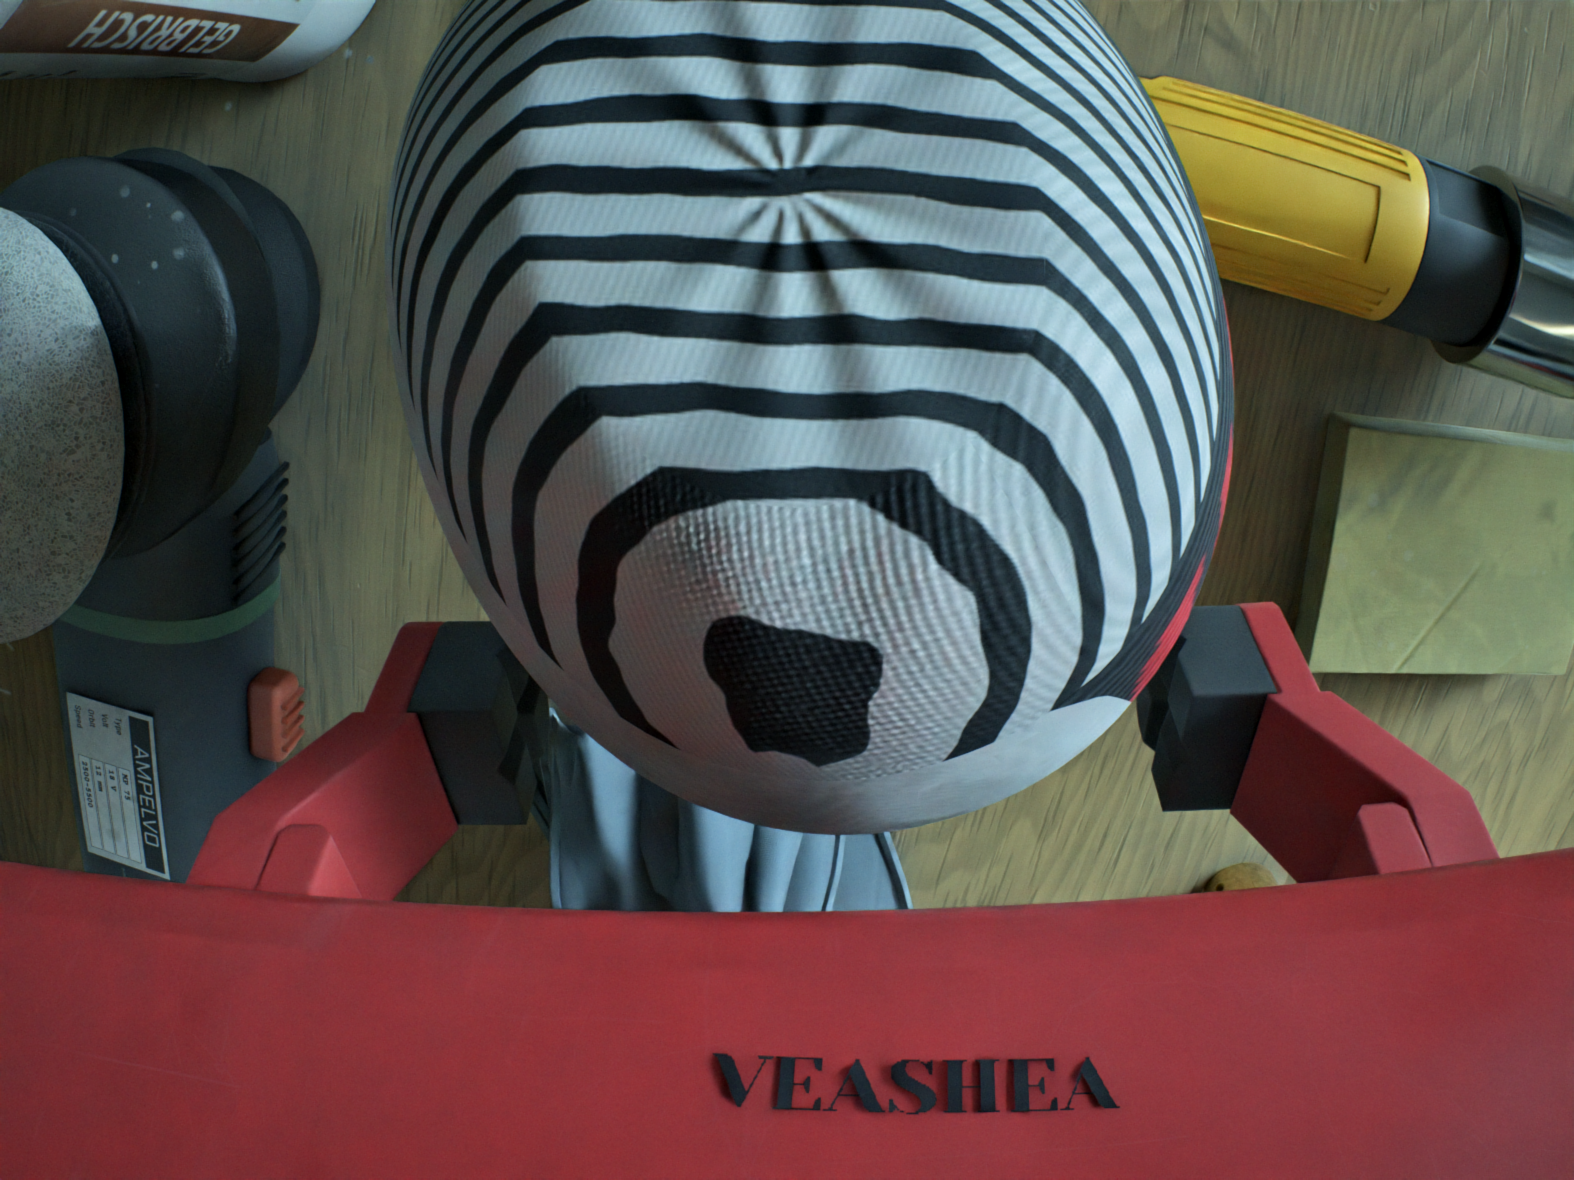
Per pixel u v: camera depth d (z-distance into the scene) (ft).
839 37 0.236
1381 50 0.695
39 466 0.486
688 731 0.288
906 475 0.238
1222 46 0.711
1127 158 0.254
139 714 0.754
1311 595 0.845
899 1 0.235
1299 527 0.858
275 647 0.959
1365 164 0.614
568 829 0.891
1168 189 0.268
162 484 0.639
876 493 0.239
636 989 0.240
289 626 0.949
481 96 0.250
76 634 0.736
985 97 0.235
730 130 0.238
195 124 0.771
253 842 0.311
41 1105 0.208
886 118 0.236
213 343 0.604
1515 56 0.678
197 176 0.652
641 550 0.252
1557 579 0.802
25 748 1.035
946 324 0.237
